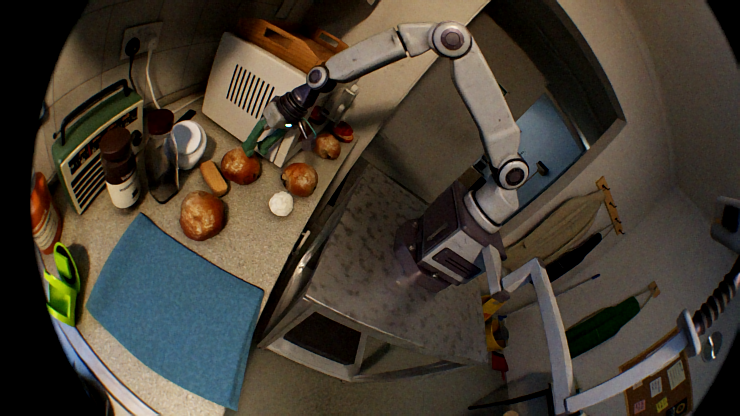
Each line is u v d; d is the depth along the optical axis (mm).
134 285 161
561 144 3031
